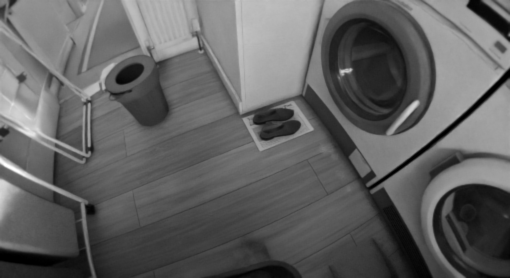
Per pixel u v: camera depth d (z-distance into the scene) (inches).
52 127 40.05
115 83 31.34
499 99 10.12
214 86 46.13
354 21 20.98
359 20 20.21
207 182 35.66
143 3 34.30
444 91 15.25
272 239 31.17
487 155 12.74
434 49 14.42
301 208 33.36
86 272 27.54
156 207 33.55
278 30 27.91
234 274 16.07
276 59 32.98
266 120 40.22
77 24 72.17
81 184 35.29
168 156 38.05
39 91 36.95
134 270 28.47
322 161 37.21
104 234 30.98
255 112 39.33
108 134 40.76
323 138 39.46
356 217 32.28
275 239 31.16
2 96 24.33
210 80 47.11
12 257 14.91
